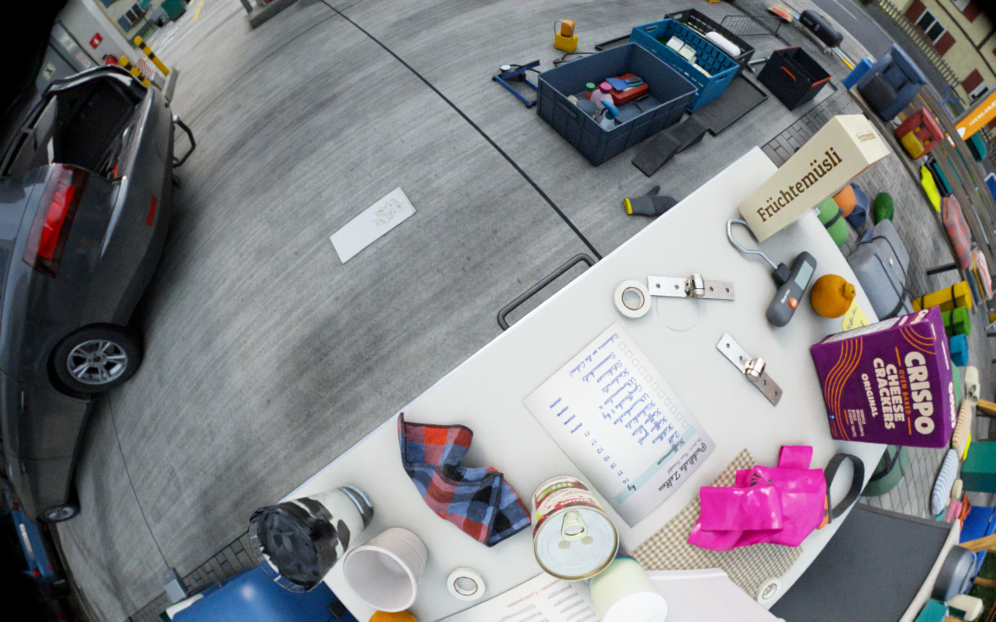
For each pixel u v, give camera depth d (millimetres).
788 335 381
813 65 1223
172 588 742
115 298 728
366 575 278
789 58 1214
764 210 362
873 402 260
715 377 371
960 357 614
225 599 238
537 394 367
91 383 729
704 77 1085
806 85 1140
